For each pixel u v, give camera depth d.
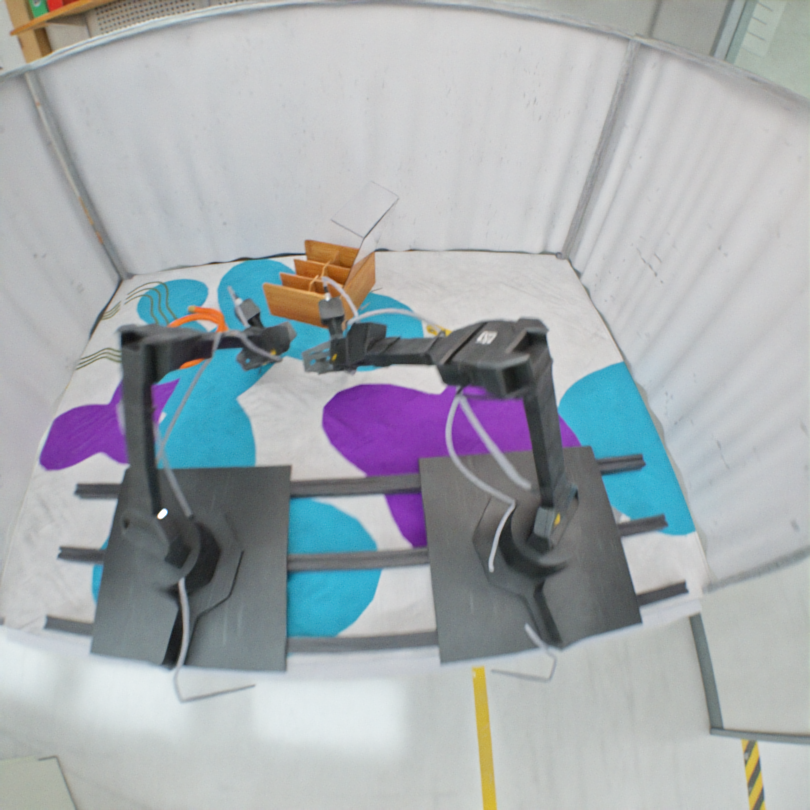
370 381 0.903
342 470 0.775
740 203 0.534
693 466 0.750
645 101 0.714
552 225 1.173
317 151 0.909
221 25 0.604
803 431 0.463
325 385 0.893
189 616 0.557
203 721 1.076
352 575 0.660
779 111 0.390
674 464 1.505
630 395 0.912
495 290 1.113
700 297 0.684
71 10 0.782
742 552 0.579
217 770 0.981
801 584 0.815
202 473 0.717
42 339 0.775
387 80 0.776
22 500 1.472
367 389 0.890
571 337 1.018
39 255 0.738
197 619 0.562
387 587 0.650
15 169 0.601
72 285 0.891
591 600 0.557
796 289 0.458
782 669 0.810
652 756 1.013
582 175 1.008
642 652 1.251
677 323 0.763
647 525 0.689
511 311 1.063
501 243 1.214
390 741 1.092
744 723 0.893
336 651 0.559
